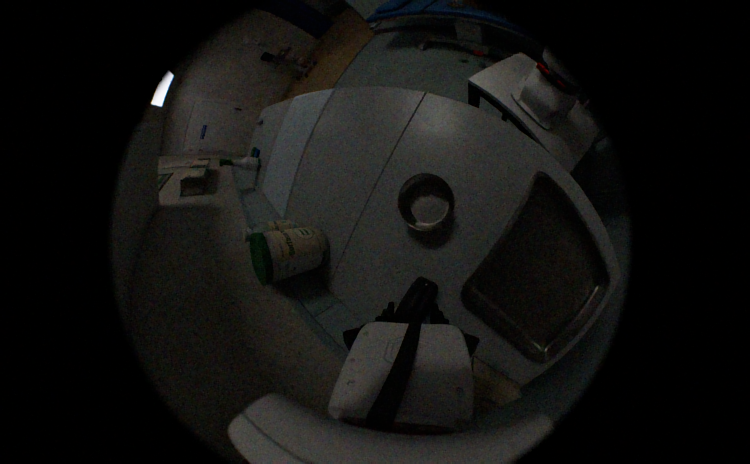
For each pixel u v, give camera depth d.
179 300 0.105
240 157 1.039
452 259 0.204
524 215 0.132
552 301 0.103
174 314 0.079
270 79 1.333
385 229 0.257
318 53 1.294
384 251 0.264
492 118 0.123
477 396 0.141
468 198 0.178
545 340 0.100
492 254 0.147
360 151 0.257
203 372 0.061
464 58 0.444
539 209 0.115
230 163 0.407
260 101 1.600
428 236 0.219
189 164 0.417
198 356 0.074
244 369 0.119
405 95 0.184
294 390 0.137
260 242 0.207
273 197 0.476
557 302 0.096
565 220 0.085
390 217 0.248
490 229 0.167
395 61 0.796
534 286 0.128
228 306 0.185
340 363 0.219
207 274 0.194
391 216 0.247
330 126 0.286
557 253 0.100
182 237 0.187
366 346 0.100
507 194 0.143
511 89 0.120
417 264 0.236
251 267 0.291
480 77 0.156
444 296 0.217
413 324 0.123
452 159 0.178
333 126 0.281
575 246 0.074
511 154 0.125
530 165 0.110
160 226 0.127
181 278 0.134
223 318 0.161
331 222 0.323
